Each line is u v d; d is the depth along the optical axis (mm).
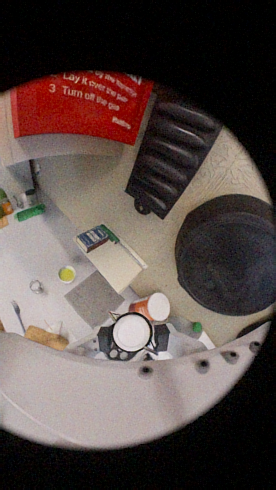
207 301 171
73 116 72
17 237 583
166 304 333
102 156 267
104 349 71
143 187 219
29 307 414
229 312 118
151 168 168
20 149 102
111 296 496
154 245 313
